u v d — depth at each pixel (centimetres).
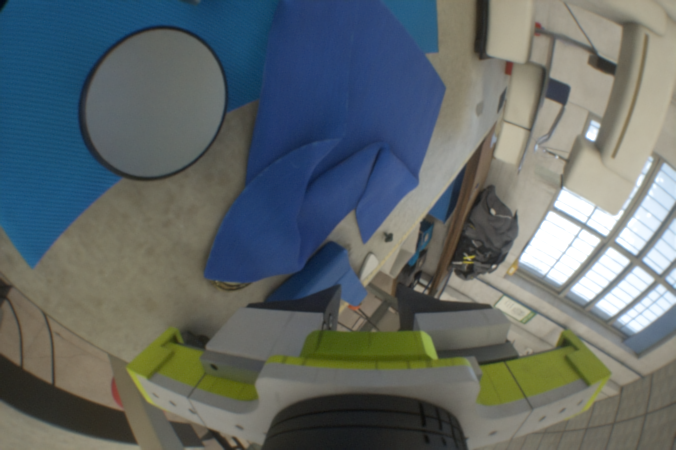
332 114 13.5
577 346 6.0
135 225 7.9
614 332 142.8
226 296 14.0
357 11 10.8
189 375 6.5
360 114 15.9
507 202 171.8
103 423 8.7
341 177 16.1
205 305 12.9
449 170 42.1
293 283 17.7
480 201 138.1
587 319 165.8
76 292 6.0
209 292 12.8
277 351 6.8
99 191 6.0
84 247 6.0
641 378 101.7
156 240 9.0
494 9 20.6
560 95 26.6
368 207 23.0
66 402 6.3
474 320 7.8
